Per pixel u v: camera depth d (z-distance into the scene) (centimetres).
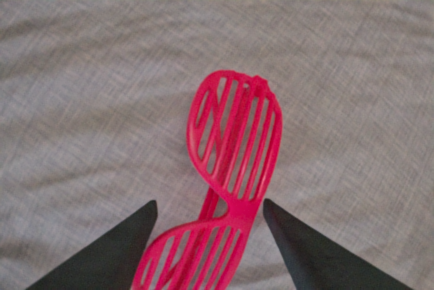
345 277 7.1
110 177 13.5
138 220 10.6
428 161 19.3
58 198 12.7
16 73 11.5
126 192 13.7
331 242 9.3
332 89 16.6
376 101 17.5
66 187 12.8
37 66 11.8
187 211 14.7
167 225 14.4
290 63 15.7
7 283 11.9
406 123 18.4
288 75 15.7
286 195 16.1
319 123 16.4
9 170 11.8
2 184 11.7
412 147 18.7
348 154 17.1
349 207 17.4
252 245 15.8
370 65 17.3
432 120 19.2
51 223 12.6
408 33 18.2
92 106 12.9
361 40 17.0
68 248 13.0
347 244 17.6
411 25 18.3
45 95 12.1
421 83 18.7
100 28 12.7
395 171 18.3
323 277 7.2
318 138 16.5
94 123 13.0
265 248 16.0
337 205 17.1
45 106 12.2
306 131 16.2
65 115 12.6
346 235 17.5
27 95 11.8
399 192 18.6
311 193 16.6
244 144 15.3
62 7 11.9
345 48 16.7
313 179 16.6
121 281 7.2
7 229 11.8
